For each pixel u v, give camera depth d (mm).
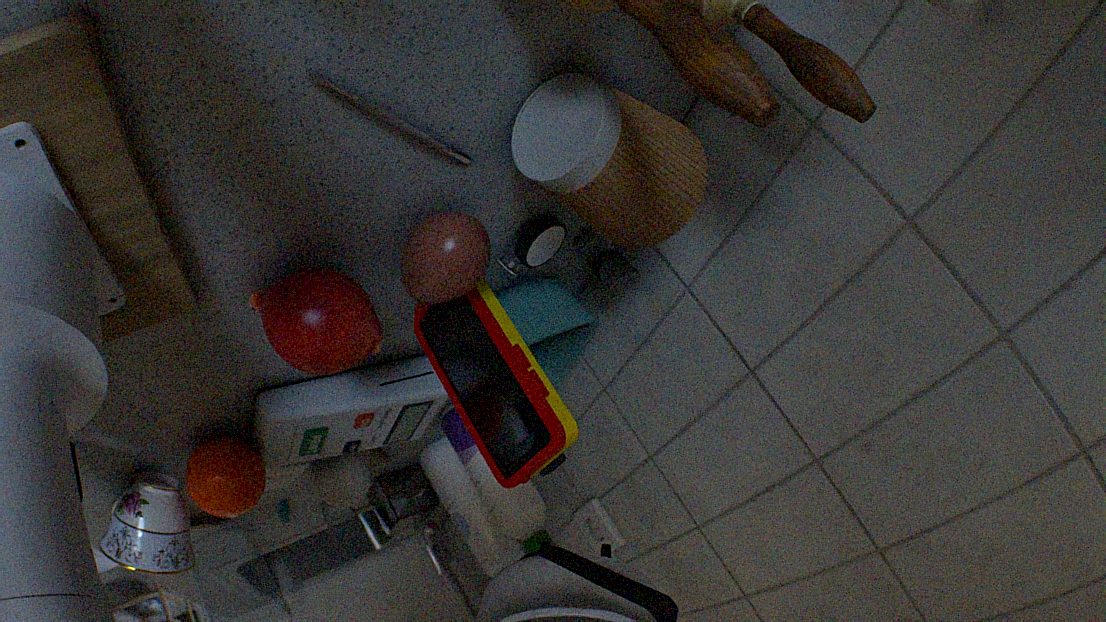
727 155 432
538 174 324
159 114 204
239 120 235
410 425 548
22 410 139
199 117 219
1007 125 254
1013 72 240
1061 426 265
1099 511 245
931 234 315
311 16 214
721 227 460
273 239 312
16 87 139
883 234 344
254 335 372
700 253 487
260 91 229
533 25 290
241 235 293
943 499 347
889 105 313
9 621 95
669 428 586
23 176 163
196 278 296
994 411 304
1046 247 254
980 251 291
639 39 345
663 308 545
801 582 482
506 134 357
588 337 571
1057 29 209
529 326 505
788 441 460
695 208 372
